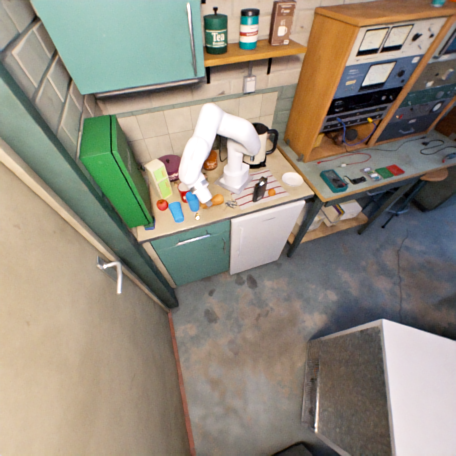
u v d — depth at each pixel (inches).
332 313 62.51
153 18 23.98
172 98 41.57
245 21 31.93
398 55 37.38
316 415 41.81
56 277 19.02
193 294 66.77
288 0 32.51
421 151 53.92
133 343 31.88
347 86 39.12
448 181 73.70
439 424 23.70
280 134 57.19
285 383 52.90
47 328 16.37
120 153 24.91
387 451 23.61
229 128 29.53
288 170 48.81
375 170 49.44
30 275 16.18
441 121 57.26
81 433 16.79
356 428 29.57
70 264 21.68
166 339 52.77
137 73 27.54
